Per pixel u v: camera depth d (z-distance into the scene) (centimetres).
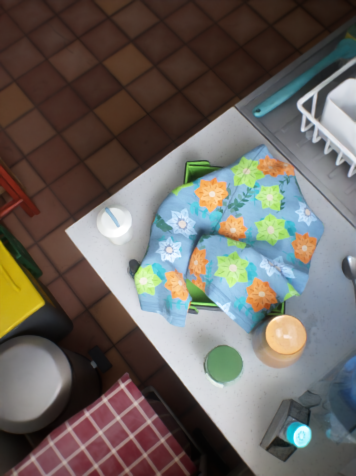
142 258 90.9
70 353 149.0
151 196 94.5
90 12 220.6
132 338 176.3
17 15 222.2
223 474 151.9
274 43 210.7
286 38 211.2
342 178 94.3
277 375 83.5
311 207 92.2
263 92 100.5
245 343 85.4
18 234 190.5
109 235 85.4
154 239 86.0
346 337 84.8
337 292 87.2
